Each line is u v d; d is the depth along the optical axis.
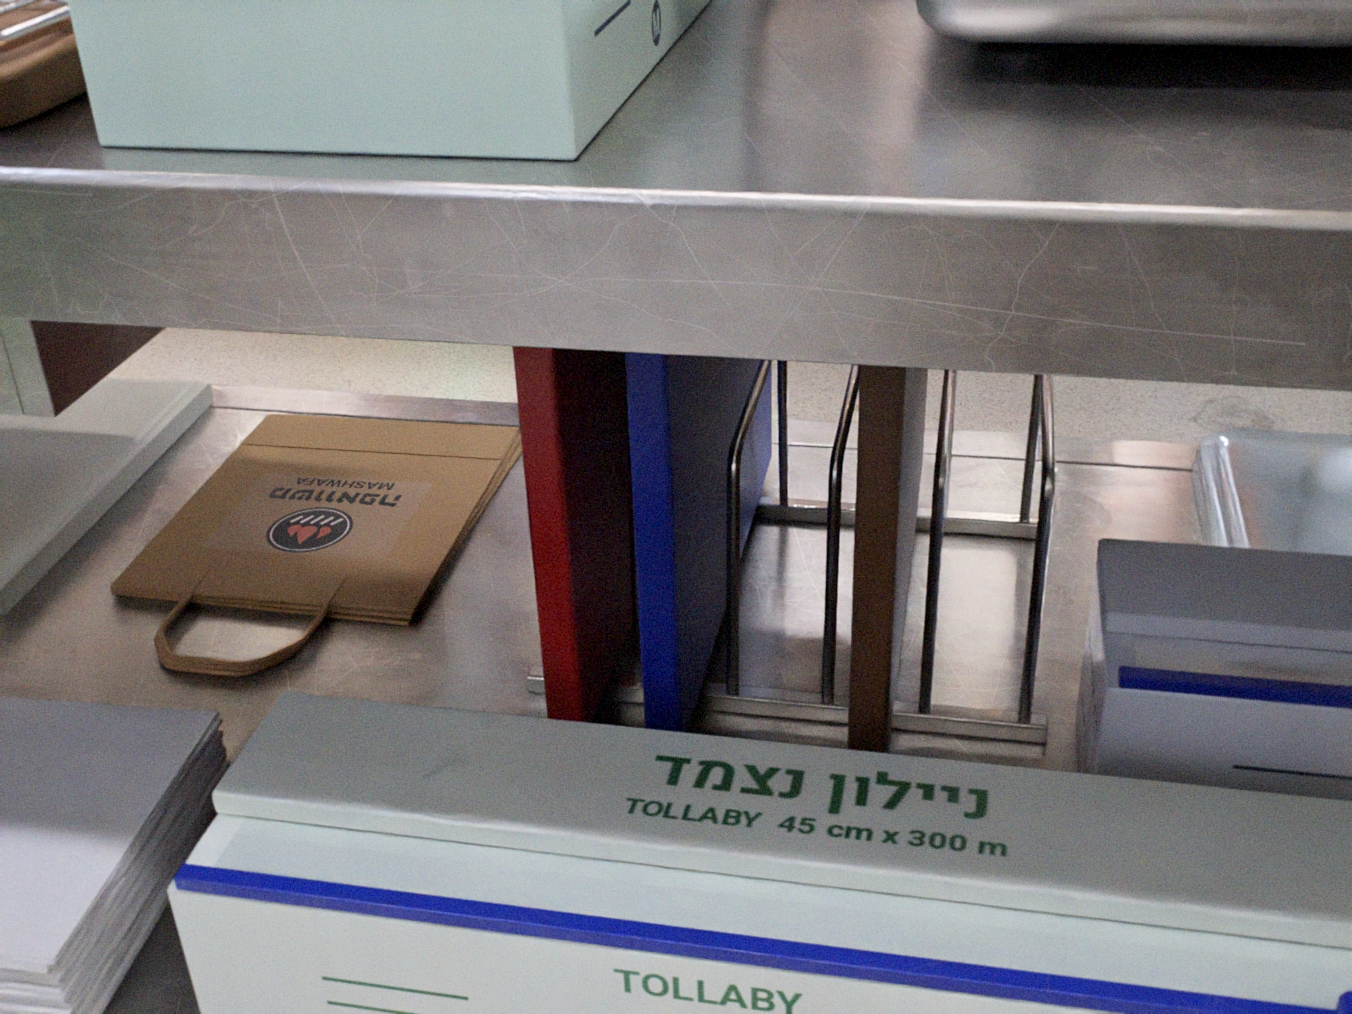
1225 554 0.726
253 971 0.580
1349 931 0.517
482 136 0.354
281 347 2.511
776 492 1.019
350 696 0.834
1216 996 0.498
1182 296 0.319
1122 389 2.271
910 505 0.818
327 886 0.556
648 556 0.705
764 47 0.447
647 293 0.344
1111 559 0.726
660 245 0.337
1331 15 0.369
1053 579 0.915
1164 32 0.381
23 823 0.672
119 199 0.359
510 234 0.343
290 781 0.601
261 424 1.111
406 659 0.863
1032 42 0.400
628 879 0.564
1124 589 0.702
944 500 0.737
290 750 0.618
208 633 0.892
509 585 0.928
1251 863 0.544
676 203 0.332
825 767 0.598
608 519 0.788
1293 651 0.674
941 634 0.868
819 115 0.381
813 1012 0.530
